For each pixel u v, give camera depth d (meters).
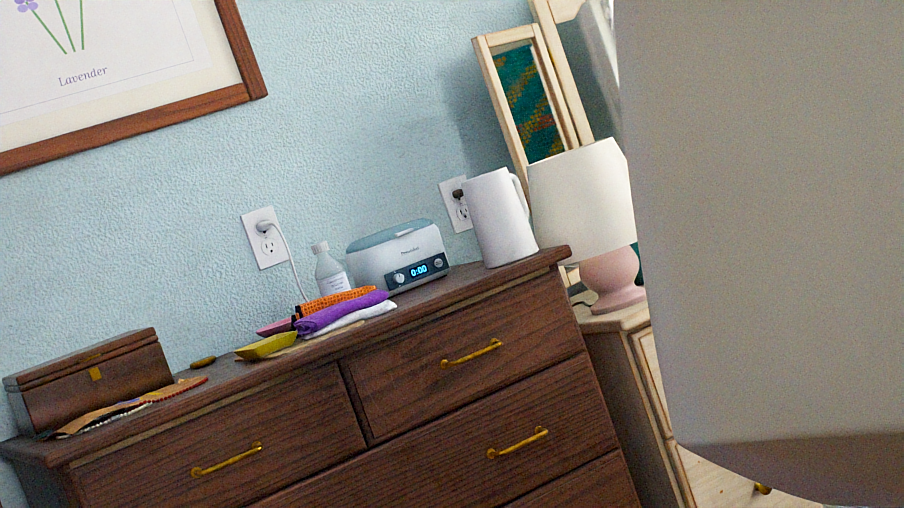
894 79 0.730
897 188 0.731
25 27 2.357
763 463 0.913
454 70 2.764
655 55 0.894
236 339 2.493
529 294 2.233
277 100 2.577
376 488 2.072
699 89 0.855
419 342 2.130
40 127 2.353
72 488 1.881
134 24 2.448
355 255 2.415
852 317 0.764
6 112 2.328
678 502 2.355
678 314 0.889
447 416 2.146
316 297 2.575
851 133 0.754
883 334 0.749
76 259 2.372
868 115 0.744
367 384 2.082
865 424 0.769
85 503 1.870
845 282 0.765
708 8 0.849
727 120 0.834
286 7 2.605
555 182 2.364
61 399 2.119
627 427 2.414
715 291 0.855
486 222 2.256
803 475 0.927
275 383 2.034
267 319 2.525
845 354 0.772
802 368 0.801
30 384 2.099
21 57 2.349
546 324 2.242
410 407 2.112
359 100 2.658
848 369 0.772
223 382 1.967
